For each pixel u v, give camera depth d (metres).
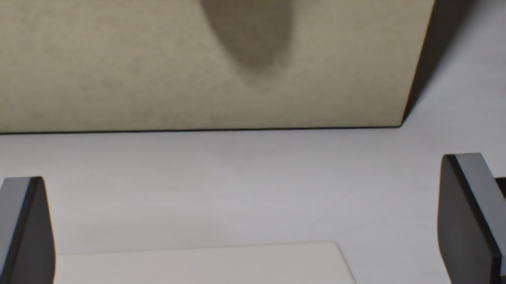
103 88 0.401
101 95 0.403
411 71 0.436
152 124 0.418
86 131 0.412
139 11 0.385
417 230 0.393
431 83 0.496
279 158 0.420
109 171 0.394
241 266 0.321
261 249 0.330
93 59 0.392
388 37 0.422
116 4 0.381
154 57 0.399
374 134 0.447
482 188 0.171
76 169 0.392
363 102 0.439
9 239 0.162
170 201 0.384
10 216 0.168
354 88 0.433
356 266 0.369
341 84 0.430
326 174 0.415
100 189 0.384
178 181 0.396
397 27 0.420
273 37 0.407
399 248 0.381
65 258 0.311
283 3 0.399
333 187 0.408
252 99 0.423
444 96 0.487
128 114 0.412
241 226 0.378
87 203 0.375
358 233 0.385
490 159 0.445
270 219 0.384
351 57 0.423
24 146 0.400
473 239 0.164
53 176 0.386
